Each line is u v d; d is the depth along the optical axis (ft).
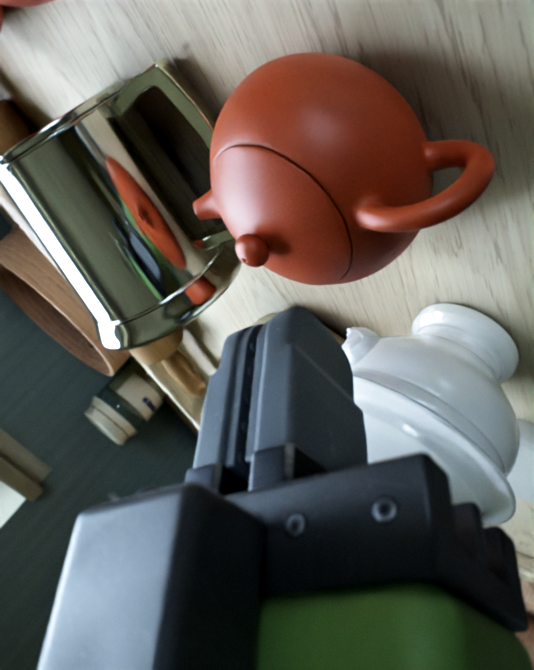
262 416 0.418
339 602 0.280
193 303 0.976
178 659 0.242
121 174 0.892
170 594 0.258
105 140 0.872
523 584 1.665
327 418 0.449
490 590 0.314
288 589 0.304
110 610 0.275
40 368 2.858
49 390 2.921
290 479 0.368
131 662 0.248
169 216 0.948
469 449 0.674
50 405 2.944
